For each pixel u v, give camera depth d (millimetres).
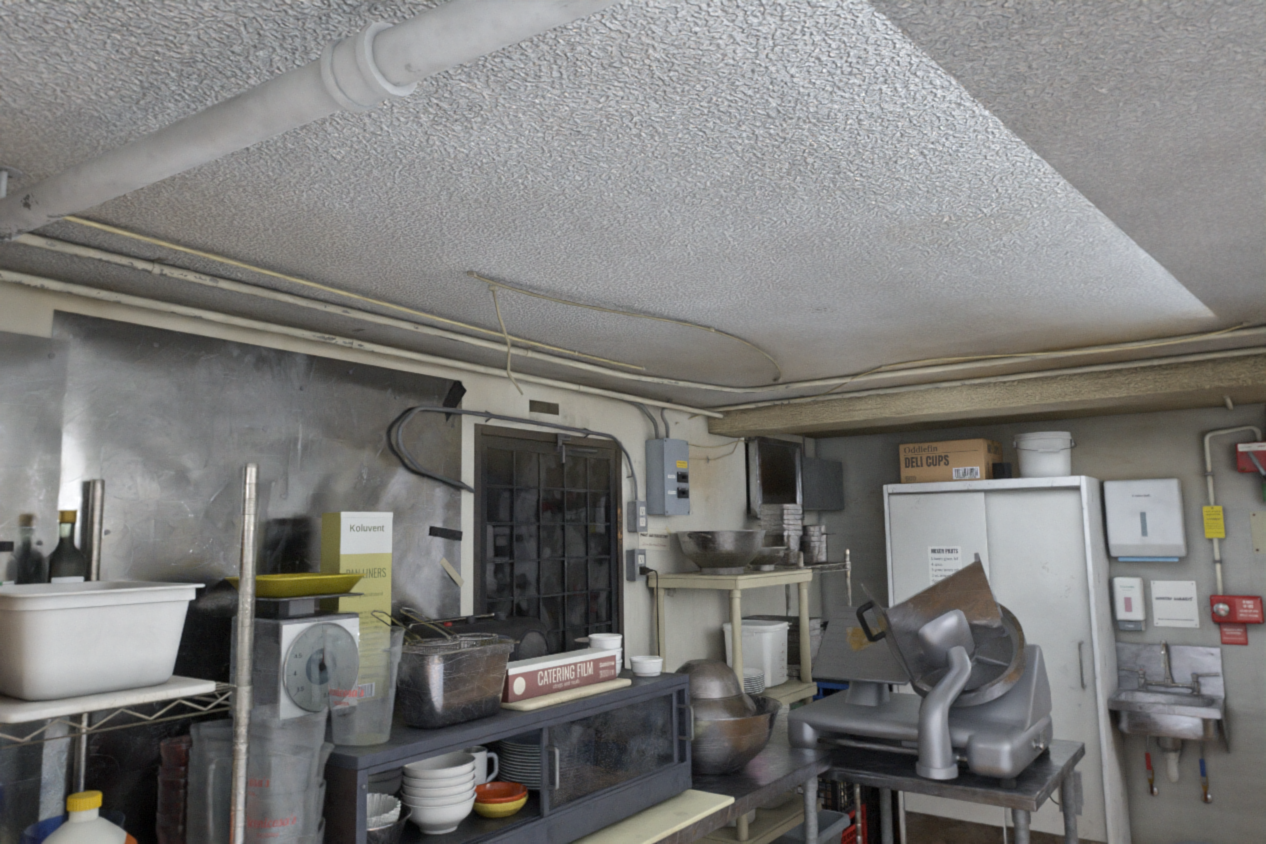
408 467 2446
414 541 2445
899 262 1742
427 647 1837
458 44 773
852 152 1233
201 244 1576
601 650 2221
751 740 2519
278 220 1463
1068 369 2890
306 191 1343
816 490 4608
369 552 2081
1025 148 1228
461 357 2602
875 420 3415
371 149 1201
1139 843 3950
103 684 1284
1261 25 934
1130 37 954
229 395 2047
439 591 2502
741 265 1746
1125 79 1043
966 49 973
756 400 3533
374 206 1408
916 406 3272
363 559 2066
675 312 2110
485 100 1071
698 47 961
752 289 1920
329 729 1742
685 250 1649
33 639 1218
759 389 3176
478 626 2188
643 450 3387
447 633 2098
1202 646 3879
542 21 735
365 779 1525
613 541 3197
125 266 1624
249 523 1437
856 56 984
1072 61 1001
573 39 942
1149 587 4015
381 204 1400
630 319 2172
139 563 1852
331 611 1914
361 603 2051
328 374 2270
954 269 1794
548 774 1901
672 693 2306
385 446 2389
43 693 1225
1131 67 1016
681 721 2344
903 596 4202
